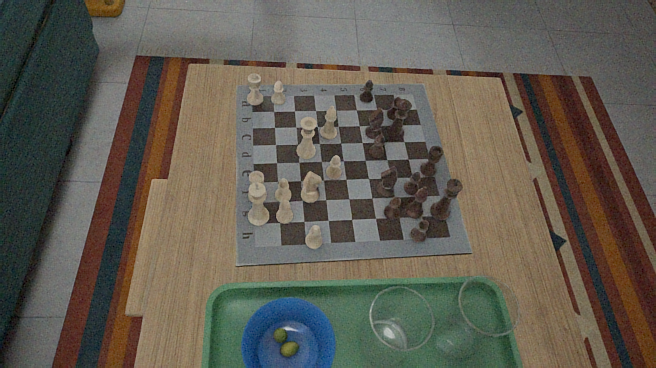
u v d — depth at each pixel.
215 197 0.678
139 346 0.561
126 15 1.499
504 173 0.747
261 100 0.774
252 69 0.822
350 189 0.701
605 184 1.294
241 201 0.674
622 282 1.138
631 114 1.456
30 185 0.960
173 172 0.695
